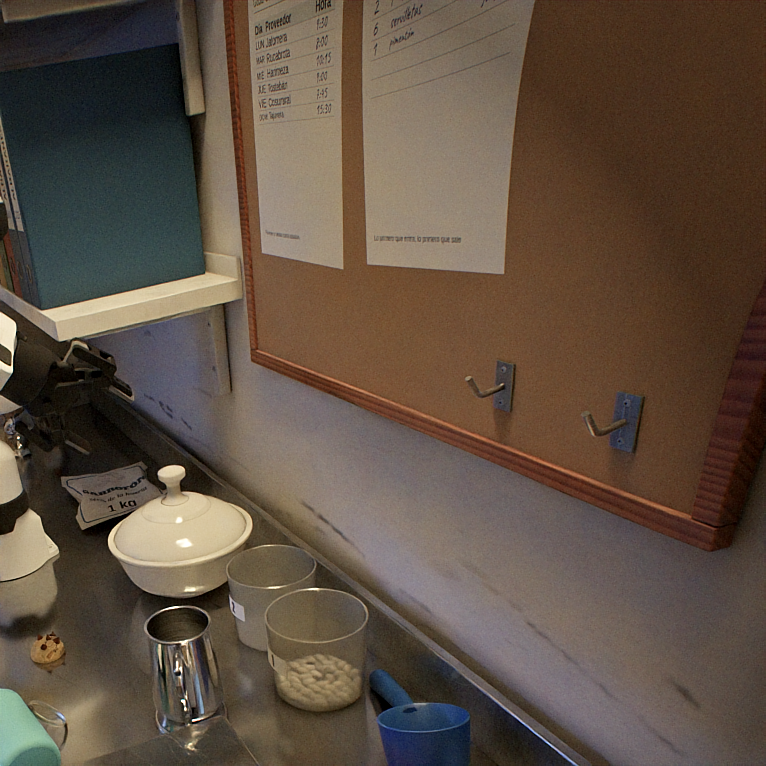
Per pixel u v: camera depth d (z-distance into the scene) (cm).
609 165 55.5
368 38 75.0
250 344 118.1
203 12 107.1
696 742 63.2
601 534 66.1
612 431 58.8
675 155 51.8
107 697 105.8
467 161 67.0
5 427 196.4
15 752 87.4
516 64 60.5
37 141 112.2
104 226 119.7
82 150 114.3
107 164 116.1
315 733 93.1
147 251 123.1
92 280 122.6
